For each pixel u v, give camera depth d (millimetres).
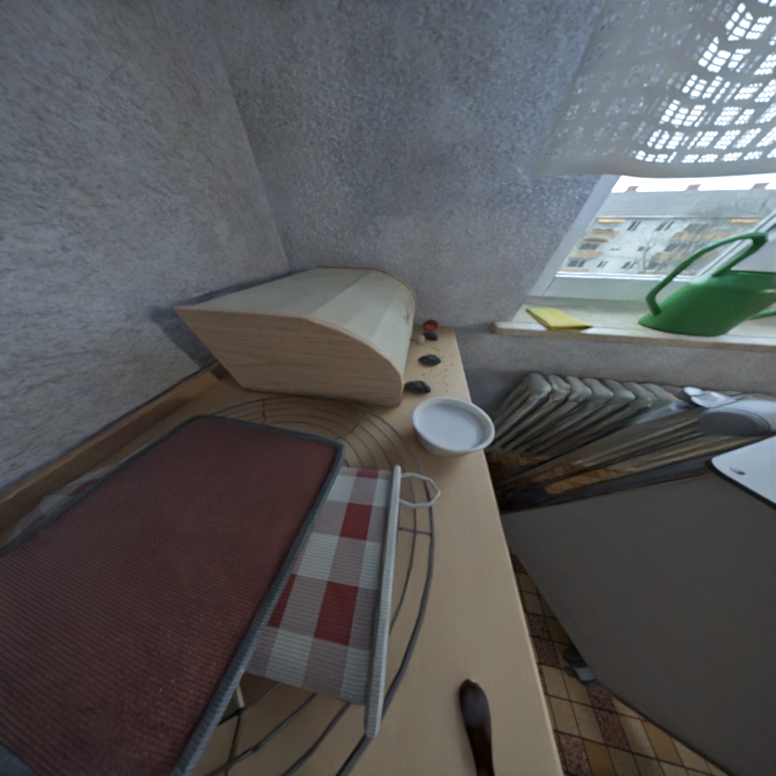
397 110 307
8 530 174
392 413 291
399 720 108
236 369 283
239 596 116
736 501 251
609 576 415
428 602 143
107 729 85
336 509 158
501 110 293
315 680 101
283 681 102
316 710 110
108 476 175
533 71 267
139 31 217
